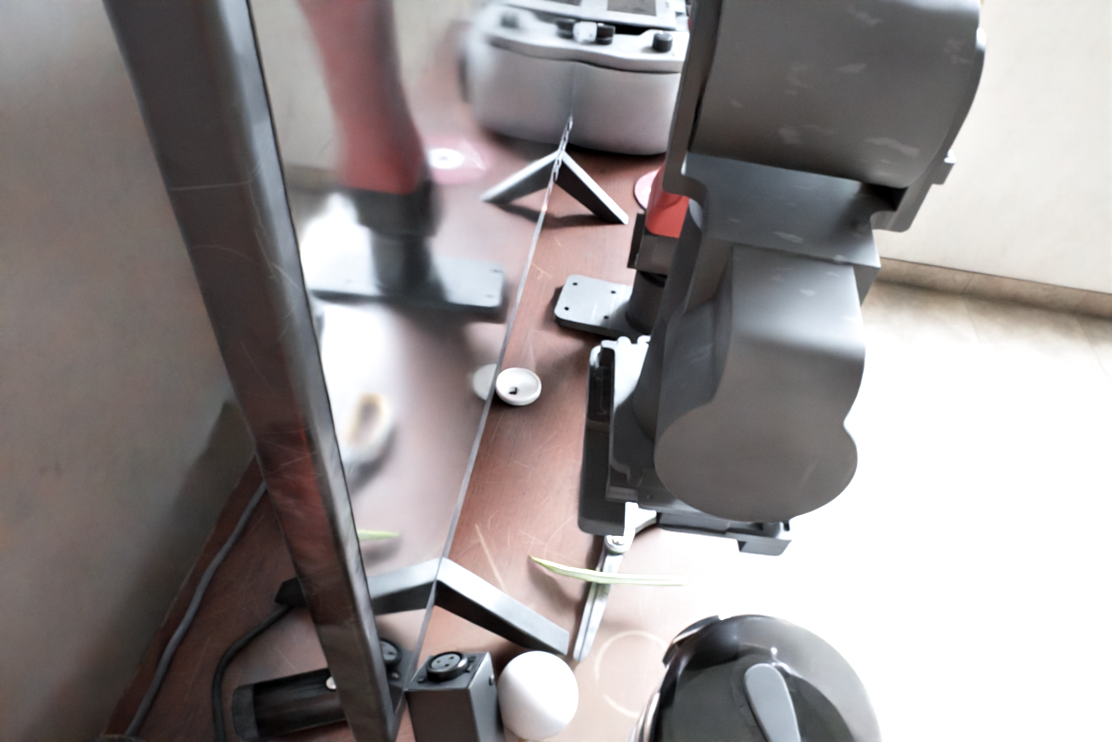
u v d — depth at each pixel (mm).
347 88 181
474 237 385
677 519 310
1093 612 1364
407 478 321
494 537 562
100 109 430
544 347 705
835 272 206
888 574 1382
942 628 1316
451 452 424
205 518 638
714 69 197
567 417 649
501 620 474
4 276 381
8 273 383
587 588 539
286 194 159
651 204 591
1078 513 1519
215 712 454
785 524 320
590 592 529
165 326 532
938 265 1954
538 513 579
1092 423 1701
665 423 208
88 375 458
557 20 588
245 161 142
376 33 194
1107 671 1287
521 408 651
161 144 141
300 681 447
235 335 177
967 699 1231
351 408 227
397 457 296
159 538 570
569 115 863
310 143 165
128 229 473
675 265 270
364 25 185
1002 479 1563
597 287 755
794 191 231
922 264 1951
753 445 205
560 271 785
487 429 632
